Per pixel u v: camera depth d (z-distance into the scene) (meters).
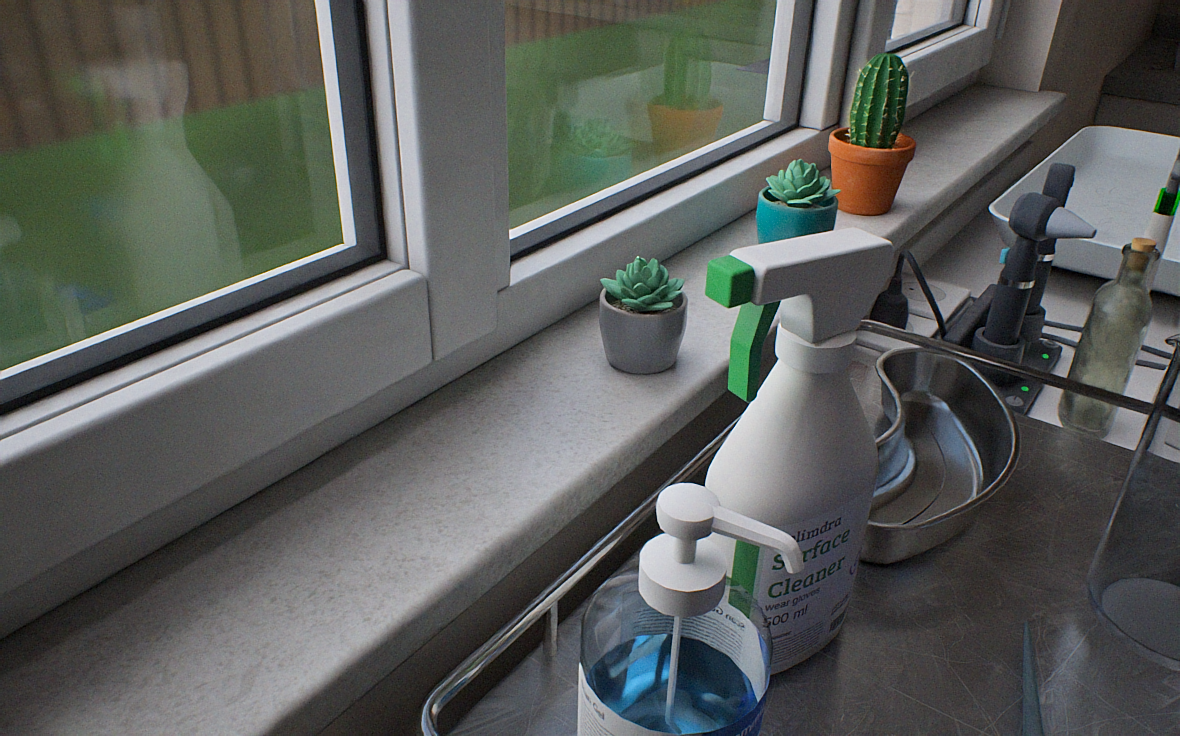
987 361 0.719
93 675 0.402
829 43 0.980
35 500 0.385
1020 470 0.666
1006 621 0.534
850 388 0.437
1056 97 1.421
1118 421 0.832
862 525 0.475
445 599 0.458
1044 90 1.461
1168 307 1.048
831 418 0.427
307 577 0.459
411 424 0.581
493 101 0.570
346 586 0.454
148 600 0.442
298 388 0.485
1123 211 1.170
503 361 0.654
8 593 0.412
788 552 0.321
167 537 0.473
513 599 0.595
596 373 0.643
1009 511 0.624
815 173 0.800
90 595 0.444
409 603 0.445
